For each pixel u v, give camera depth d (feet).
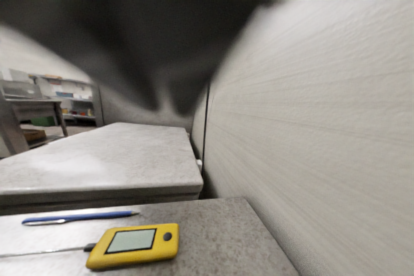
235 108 1.305
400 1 0.365
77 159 1.312
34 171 1.045
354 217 0.410
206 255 0.522
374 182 0.378
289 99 0.691
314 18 0.602
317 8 0.593
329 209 0.475
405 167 0.331
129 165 1.327
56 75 9.519
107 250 0.456
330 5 0.541
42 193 0.882
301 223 0.567
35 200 0.891
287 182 0.653
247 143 1.035
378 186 0.370
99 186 0.981
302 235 0.558
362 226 0.392
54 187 0.910
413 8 0.343
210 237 0.597
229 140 1.367
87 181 1.009
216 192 1.580
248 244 0.587
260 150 0.875
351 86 0.449
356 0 0.459
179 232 0.601
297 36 0.682
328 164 0.492
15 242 0.483
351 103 0.445
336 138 0.476
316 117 0.550
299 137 0.615
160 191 1.119
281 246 0.650
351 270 0.405
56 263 0.440
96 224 0.588
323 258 0.478
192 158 1.708
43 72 9.679
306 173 0.567
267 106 0.852
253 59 1.072
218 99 1.865
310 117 0.575
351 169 0.428
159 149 1.874
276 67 0.808
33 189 0.873
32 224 0.540
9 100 4.192
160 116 3.760
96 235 0.543
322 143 0.519
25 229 0.531
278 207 0.690
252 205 0.899
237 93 1.295
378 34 0.399
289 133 0.670
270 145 0.791
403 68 0.349
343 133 0.458
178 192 1.175
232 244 0.578
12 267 0.417
